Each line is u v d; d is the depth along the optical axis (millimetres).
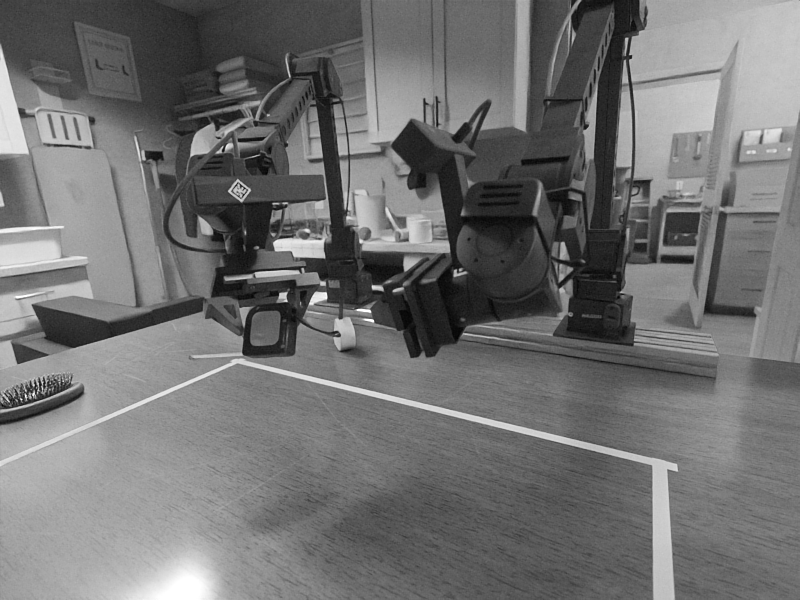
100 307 1460
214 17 2867
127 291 2614
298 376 769
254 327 475
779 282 1586
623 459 495
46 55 2234
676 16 3336
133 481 496
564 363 772
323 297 1200
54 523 436
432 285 339
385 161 2493
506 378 722
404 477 481
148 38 2679
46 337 1657
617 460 494
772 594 327
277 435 579
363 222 2159
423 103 1916
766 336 1694
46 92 2246
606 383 687
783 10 3174
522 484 461
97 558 390
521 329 848
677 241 5813
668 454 501
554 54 455
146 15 2656
